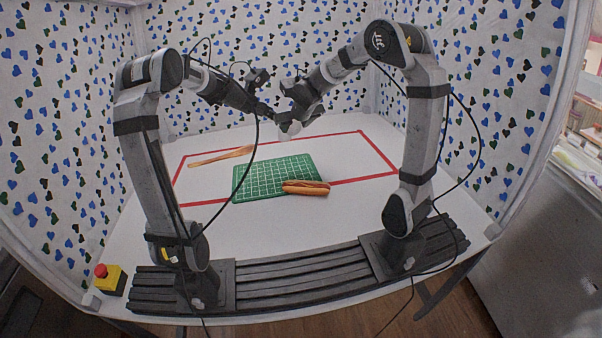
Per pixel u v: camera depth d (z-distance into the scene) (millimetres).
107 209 549
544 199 498
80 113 448
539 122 315
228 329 920
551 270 426
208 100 485
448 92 250
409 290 1040
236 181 750
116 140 648
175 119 1046
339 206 628
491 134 483
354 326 917
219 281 386
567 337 271
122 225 575
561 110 233
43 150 301
